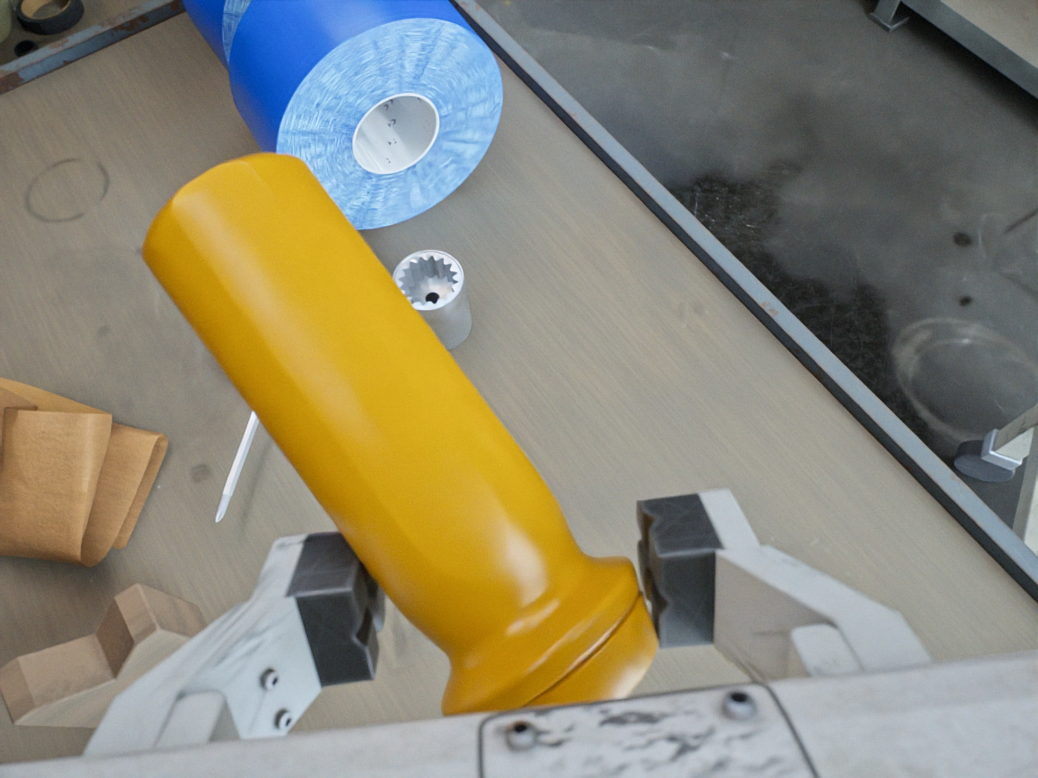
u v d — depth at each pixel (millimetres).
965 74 1343
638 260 467
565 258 470
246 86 397
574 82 1360
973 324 1123
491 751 67
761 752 64
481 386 433
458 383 108
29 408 405
